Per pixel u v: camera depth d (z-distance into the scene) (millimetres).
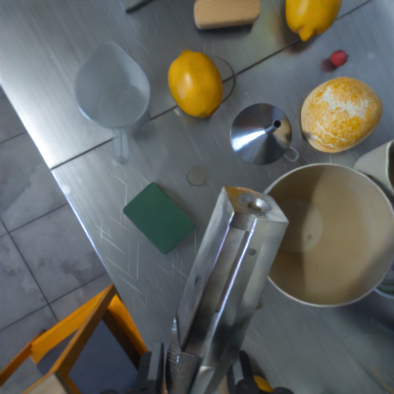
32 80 572
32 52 571
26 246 1431
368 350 609
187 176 570
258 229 188
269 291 598
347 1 602
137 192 583
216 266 198
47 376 704
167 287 587
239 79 592
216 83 528
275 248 199
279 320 599
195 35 587
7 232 1426
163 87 584
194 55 525
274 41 595
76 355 796
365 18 604
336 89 563
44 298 1437
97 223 579
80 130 577
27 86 571
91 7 576
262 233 189
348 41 602
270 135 544
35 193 1431
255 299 211
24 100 571
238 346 223
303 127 588
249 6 558
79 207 577
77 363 1198
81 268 1444
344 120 555
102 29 578
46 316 1438
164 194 554
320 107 564
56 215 1437
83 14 576
